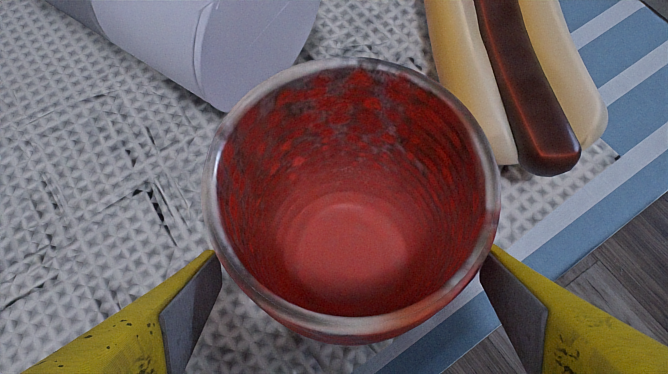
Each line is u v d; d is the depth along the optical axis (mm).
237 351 201
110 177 236
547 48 213
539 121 187
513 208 222
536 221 220
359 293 200
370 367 198
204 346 202
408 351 200
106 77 260
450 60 215
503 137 188
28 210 230
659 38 260
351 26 268
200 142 242
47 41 271
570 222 220
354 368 197
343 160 197
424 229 194
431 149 160
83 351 80
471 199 140
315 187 208
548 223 221
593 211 222
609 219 221
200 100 252
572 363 84
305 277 203
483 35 222
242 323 206
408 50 260
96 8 168
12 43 271
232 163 141
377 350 200
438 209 177
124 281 215
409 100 147
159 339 97
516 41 212
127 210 229
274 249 199
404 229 206
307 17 203
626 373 71
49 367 75
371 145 184
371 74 143
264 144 159
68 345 83
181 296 108
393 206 208
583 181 227
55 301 212
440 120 143
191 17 148
